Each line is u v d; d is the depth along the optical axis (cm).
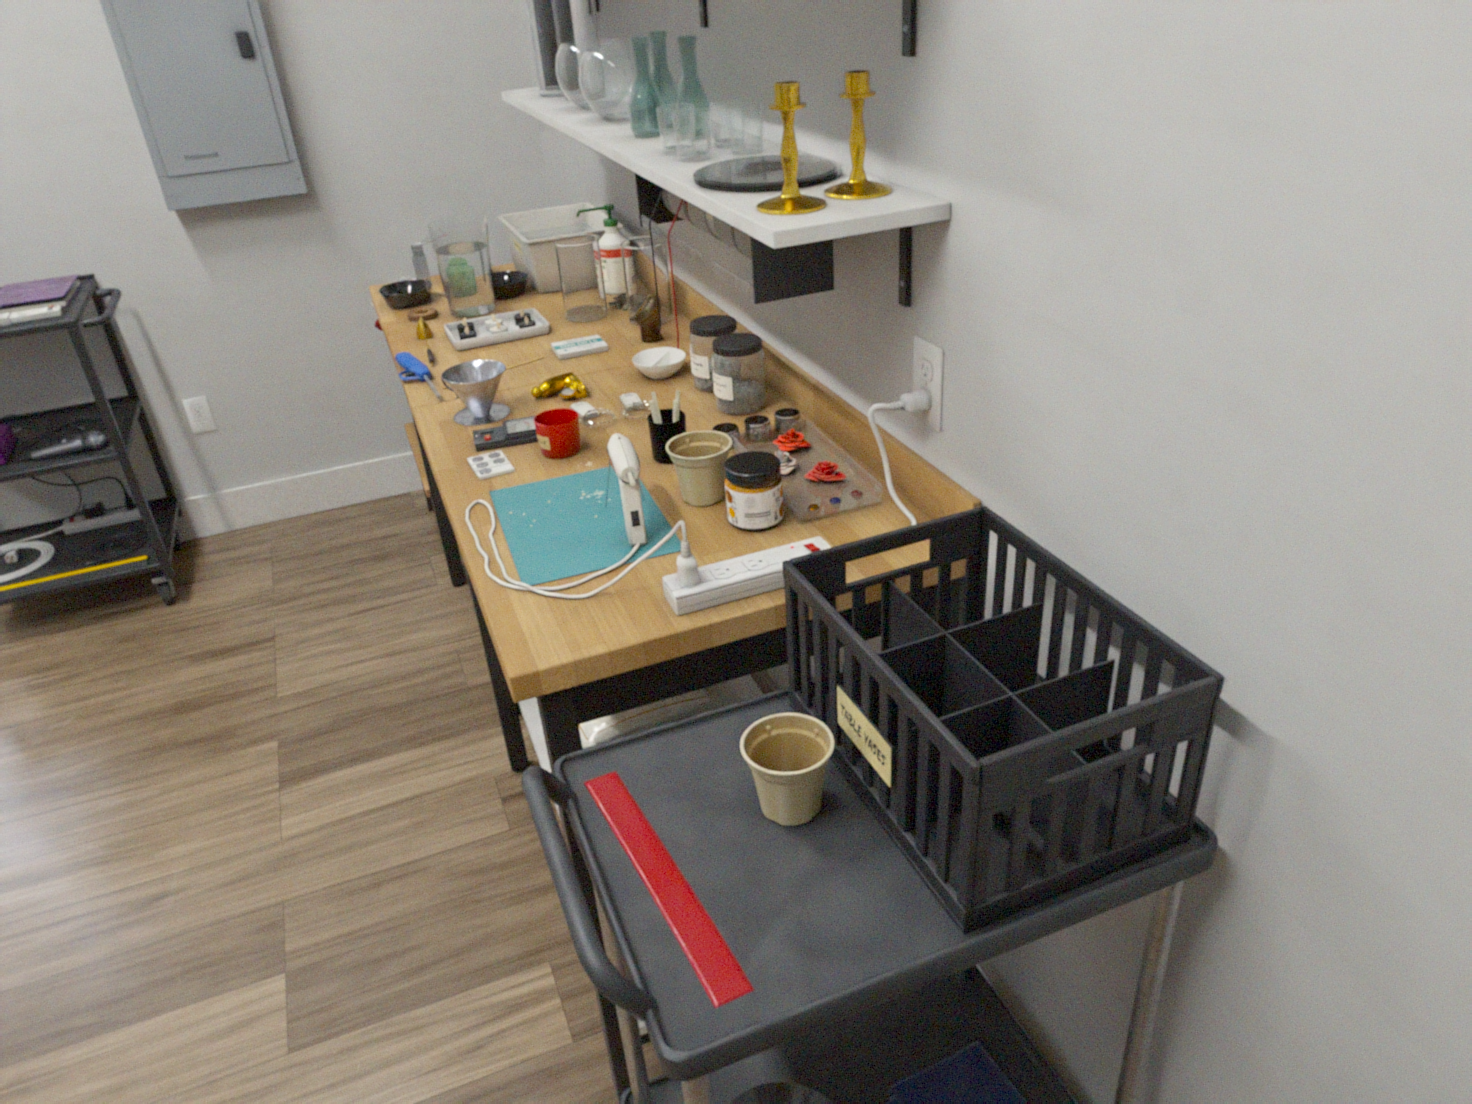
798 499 153.2
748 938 97.1
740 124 179.2
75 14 274.4
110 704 269.6
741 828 109.0
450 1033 181.7
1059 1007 148.6
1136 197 97.1
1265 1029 108.3
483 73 316.0
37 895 214.9
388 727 254.6
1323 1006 99.7
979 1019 157.2
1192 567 102.0
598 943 89.3
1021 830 92.3
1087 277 106.1
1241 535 95.0
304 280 323.3
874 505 150.2
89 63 280.0
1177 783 112.0
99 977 196.4
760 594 132.1
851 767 111.6
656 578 136.9
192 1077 177.6
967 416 133.7
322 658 281.4
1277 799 98.8
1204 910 112.9
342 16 296.3
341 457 351.9
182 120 283.9
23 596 288.8
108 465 326.2
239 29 279.5
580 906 92.4
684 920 99.2
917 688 114.4
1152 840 101.0
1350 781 90.1
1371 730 86.8
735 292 200.9
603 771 117.7
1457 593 76.7
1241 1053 112.9
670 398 189.5
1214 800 107.1
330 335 333.3
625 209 258.5
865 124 140.0
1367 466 81.2
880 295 147.5
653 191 183.6
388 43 303.4
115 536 313.7
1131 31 92.8
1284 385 86.6
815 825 108.7
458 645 282.7
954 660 111.9
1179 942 118.5
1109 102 97.4
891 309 145.5
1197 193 90.3
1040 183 109.4
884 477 156.4
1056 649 116.0
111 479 328.4
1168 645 98.6
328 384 339.8
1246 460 92.4
